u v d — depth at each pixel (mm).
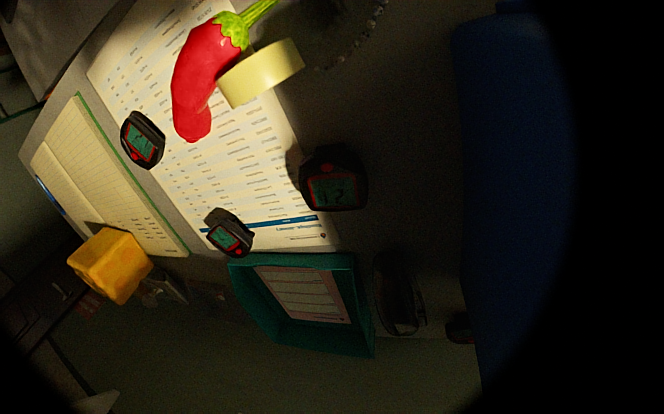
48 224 1411
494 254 104
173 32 170
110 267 337
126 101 230
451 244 185
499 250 97
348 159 149
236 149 212
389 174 173
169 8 160
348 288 262
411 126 148
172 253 367
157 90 207
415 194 174
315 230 234
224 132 206
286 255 267
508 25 62
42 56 351
